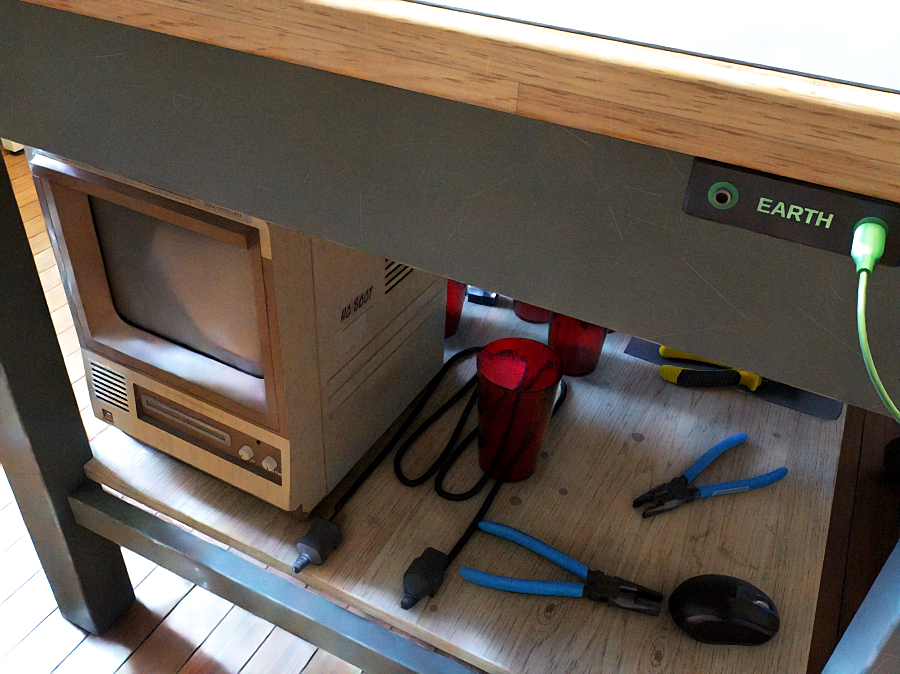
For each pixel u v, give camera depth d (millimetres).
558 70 304
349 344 722
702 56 293
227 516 772
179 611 958
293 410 671
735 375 954
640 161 356
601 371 982
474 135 387
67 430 781
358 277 697
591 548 764
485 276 428
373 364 779
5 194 641
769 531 792
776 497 829
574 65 301
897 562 428
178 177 495
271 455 710
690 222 360
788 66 283
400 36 327
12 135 548
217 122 457
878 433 1278
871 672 423
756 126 283
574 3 338
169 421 764
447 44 319
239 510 779
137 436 788
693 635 685
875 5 362
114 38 459
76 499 803
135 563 1010
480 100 326
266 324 616
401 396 867
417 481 813
